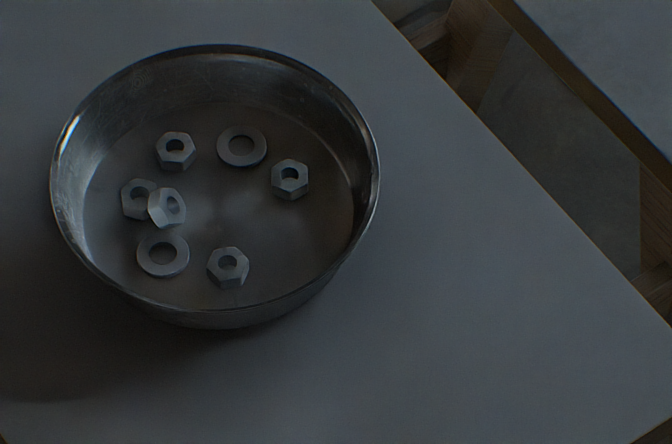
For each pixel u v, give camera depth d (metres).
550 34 0.984
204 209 0.912
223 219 0.909
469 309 0.899
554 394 0.876
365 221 0.875
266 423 0.867
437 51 1.597
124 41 0.979
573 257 0.915
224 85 0.938
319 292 0.903
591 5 0.994
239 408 0.871
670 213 1.431
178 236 0.898
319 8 0.991
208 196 0.916
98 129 0.918
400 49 0.978
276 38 0.981
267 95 0.937
